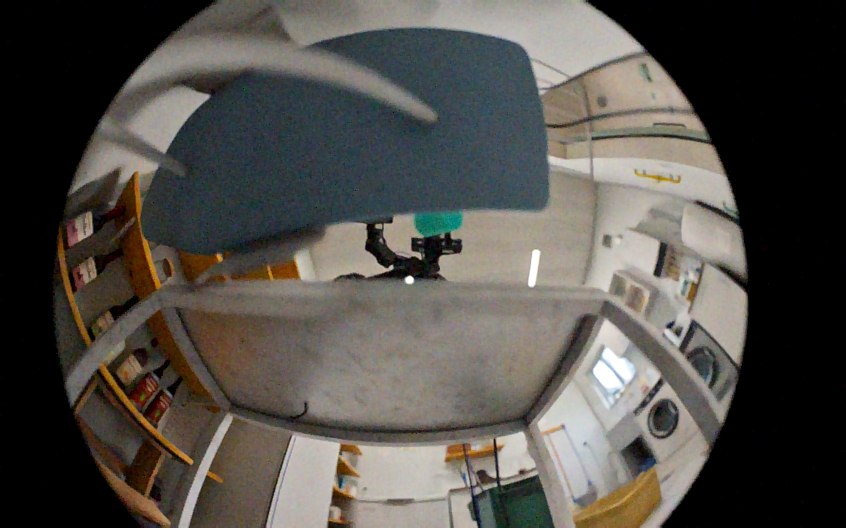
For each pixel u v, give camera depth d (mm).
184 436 459
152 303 229
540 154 233
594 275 2279
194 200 248
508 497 526
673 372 89
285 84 175
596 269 2220
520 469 1600
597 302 261
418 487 1819
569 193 261
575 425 1987
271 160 239
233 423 689
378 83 118
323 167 252
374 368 362
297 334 327
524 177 254
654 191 845
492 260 2422
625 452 919
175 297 252
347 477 1972
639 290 1392
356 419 454
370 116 219
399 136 235
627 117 703
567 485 1249
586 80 911
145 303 207
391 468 2097
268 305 259
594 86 863
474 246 2345
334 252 2374
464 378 379
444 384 386
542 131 212
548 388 410
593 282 2317
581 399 2336
